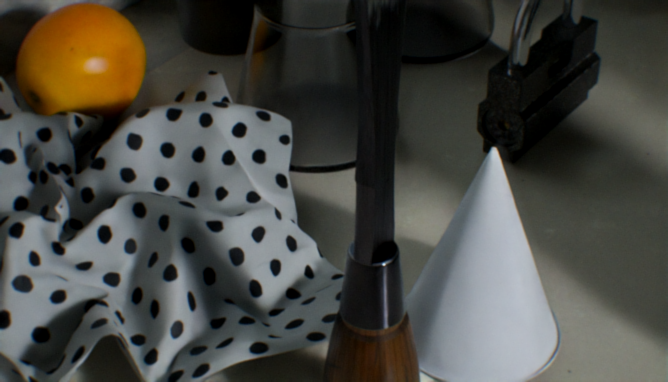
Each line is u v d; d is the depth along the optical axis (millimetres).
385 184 426
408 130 683
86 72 645
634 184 642
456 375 526
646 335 551
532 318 526
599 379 530
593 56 685
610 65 737
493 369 523
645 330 554
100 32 651
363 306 447
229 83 723
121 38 657
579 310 565
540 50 652
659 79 724
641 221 617
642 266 589
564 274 585
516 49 629
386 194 430
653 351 543
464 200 512
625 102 705
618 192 636
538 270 587
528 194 635
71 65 643
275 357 541
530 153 665
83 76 645
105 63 649
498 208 504
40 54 647
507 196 505
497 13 789
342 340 459
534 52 650
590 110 698
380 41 389
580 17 668
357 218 431
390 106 410
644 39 762
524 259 518
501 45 757
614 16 785
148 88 720
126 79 659
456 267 516
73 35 646
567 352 543
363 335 454
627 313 563
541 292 533
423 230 612
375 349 454
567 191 637
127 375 533
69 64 643
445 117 693
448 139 676
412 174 650
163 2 809
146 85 722
